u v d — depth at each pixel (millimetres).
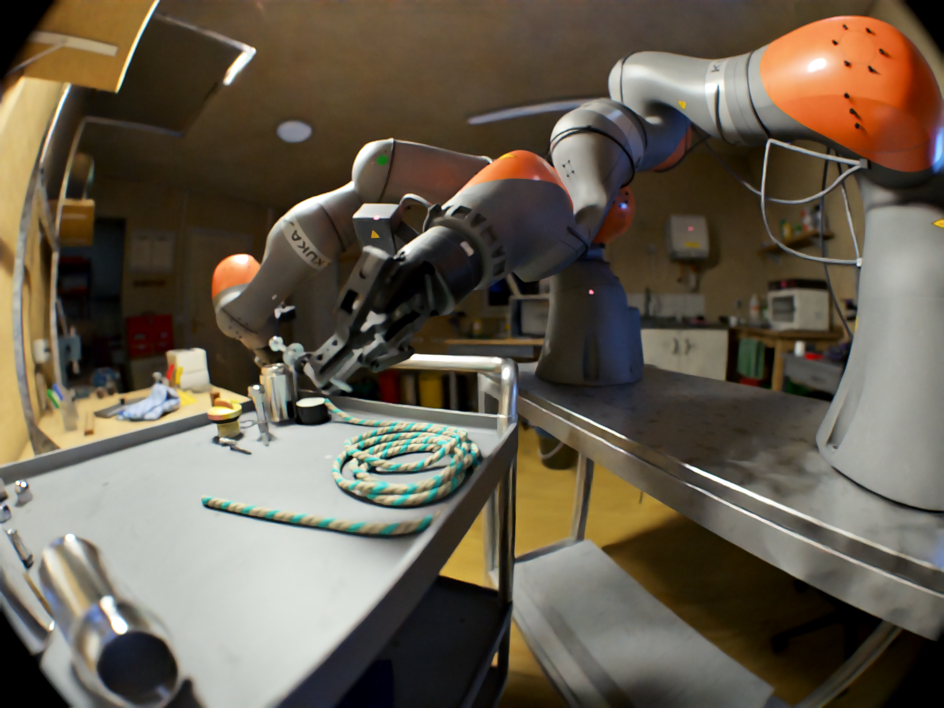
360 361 235
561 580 644
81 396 445
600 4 776
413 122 1937
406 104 1694
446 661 276
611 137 311
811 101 103
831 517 90
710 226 2104
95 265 1608
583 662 412
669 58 270
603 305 549
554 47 1150
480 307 2966
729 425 284
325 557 148
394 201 487
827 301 1056
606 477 1582
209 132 1344
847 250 861
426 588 144
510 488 353
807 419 240
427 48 1164
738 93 196
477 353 2352
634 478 287
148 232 1646
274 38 804
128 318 1419
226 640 65
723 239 2072
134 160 1131
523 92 1609
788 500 129
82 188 367
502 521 360
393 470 269
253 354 3009
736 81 188
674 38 863
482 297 2972
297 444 320
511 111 1792
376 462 268
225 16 512
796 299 1167
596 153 328
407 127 1998
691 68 244
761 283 1970
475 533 1191
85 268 1463
